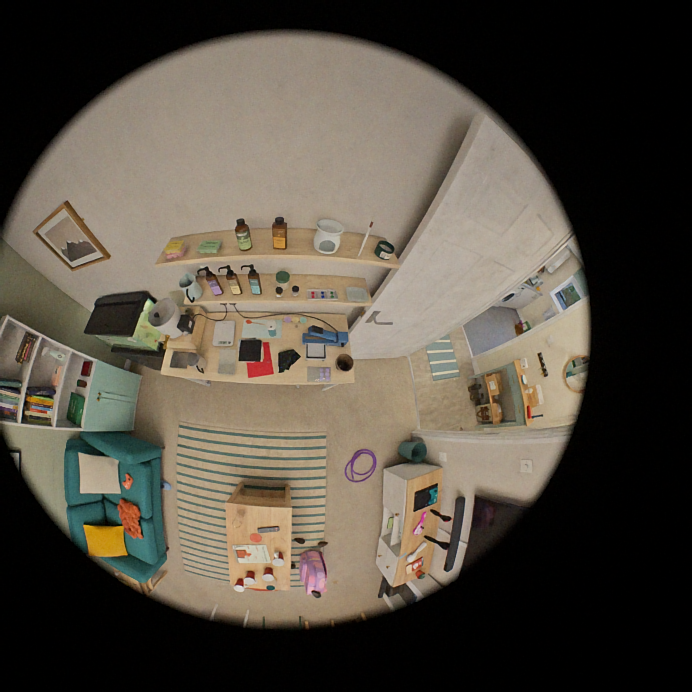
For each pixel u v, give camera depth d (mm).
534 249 289
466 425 1420
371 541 919
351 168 397
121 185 354
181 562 703
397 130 251
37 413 420
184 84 136
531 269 399
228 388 1715
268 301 810
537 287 1522
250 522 816
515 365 975
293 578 719
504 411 1108
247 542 723
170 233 610
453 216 350
